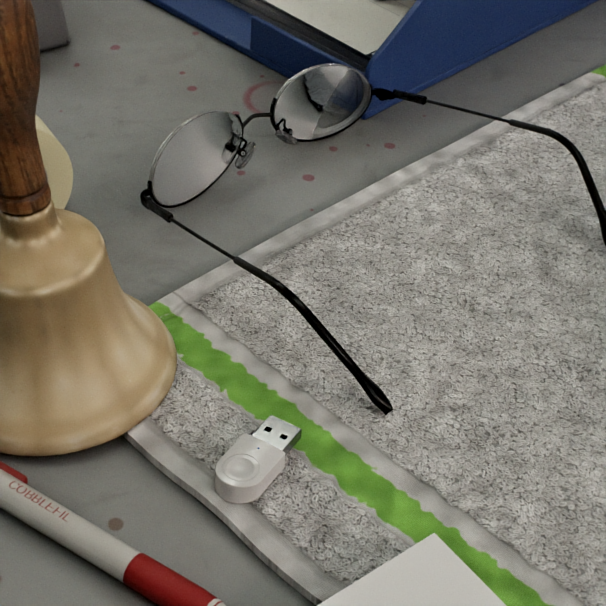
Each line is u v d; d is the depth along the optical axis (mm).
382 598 354
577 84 604
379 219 509
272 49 597
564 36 650
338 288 474
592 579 376
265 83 594
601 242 506
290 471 401
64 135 549
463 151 552
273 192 526
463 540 384
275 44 594
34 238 386
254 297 466
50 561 373
